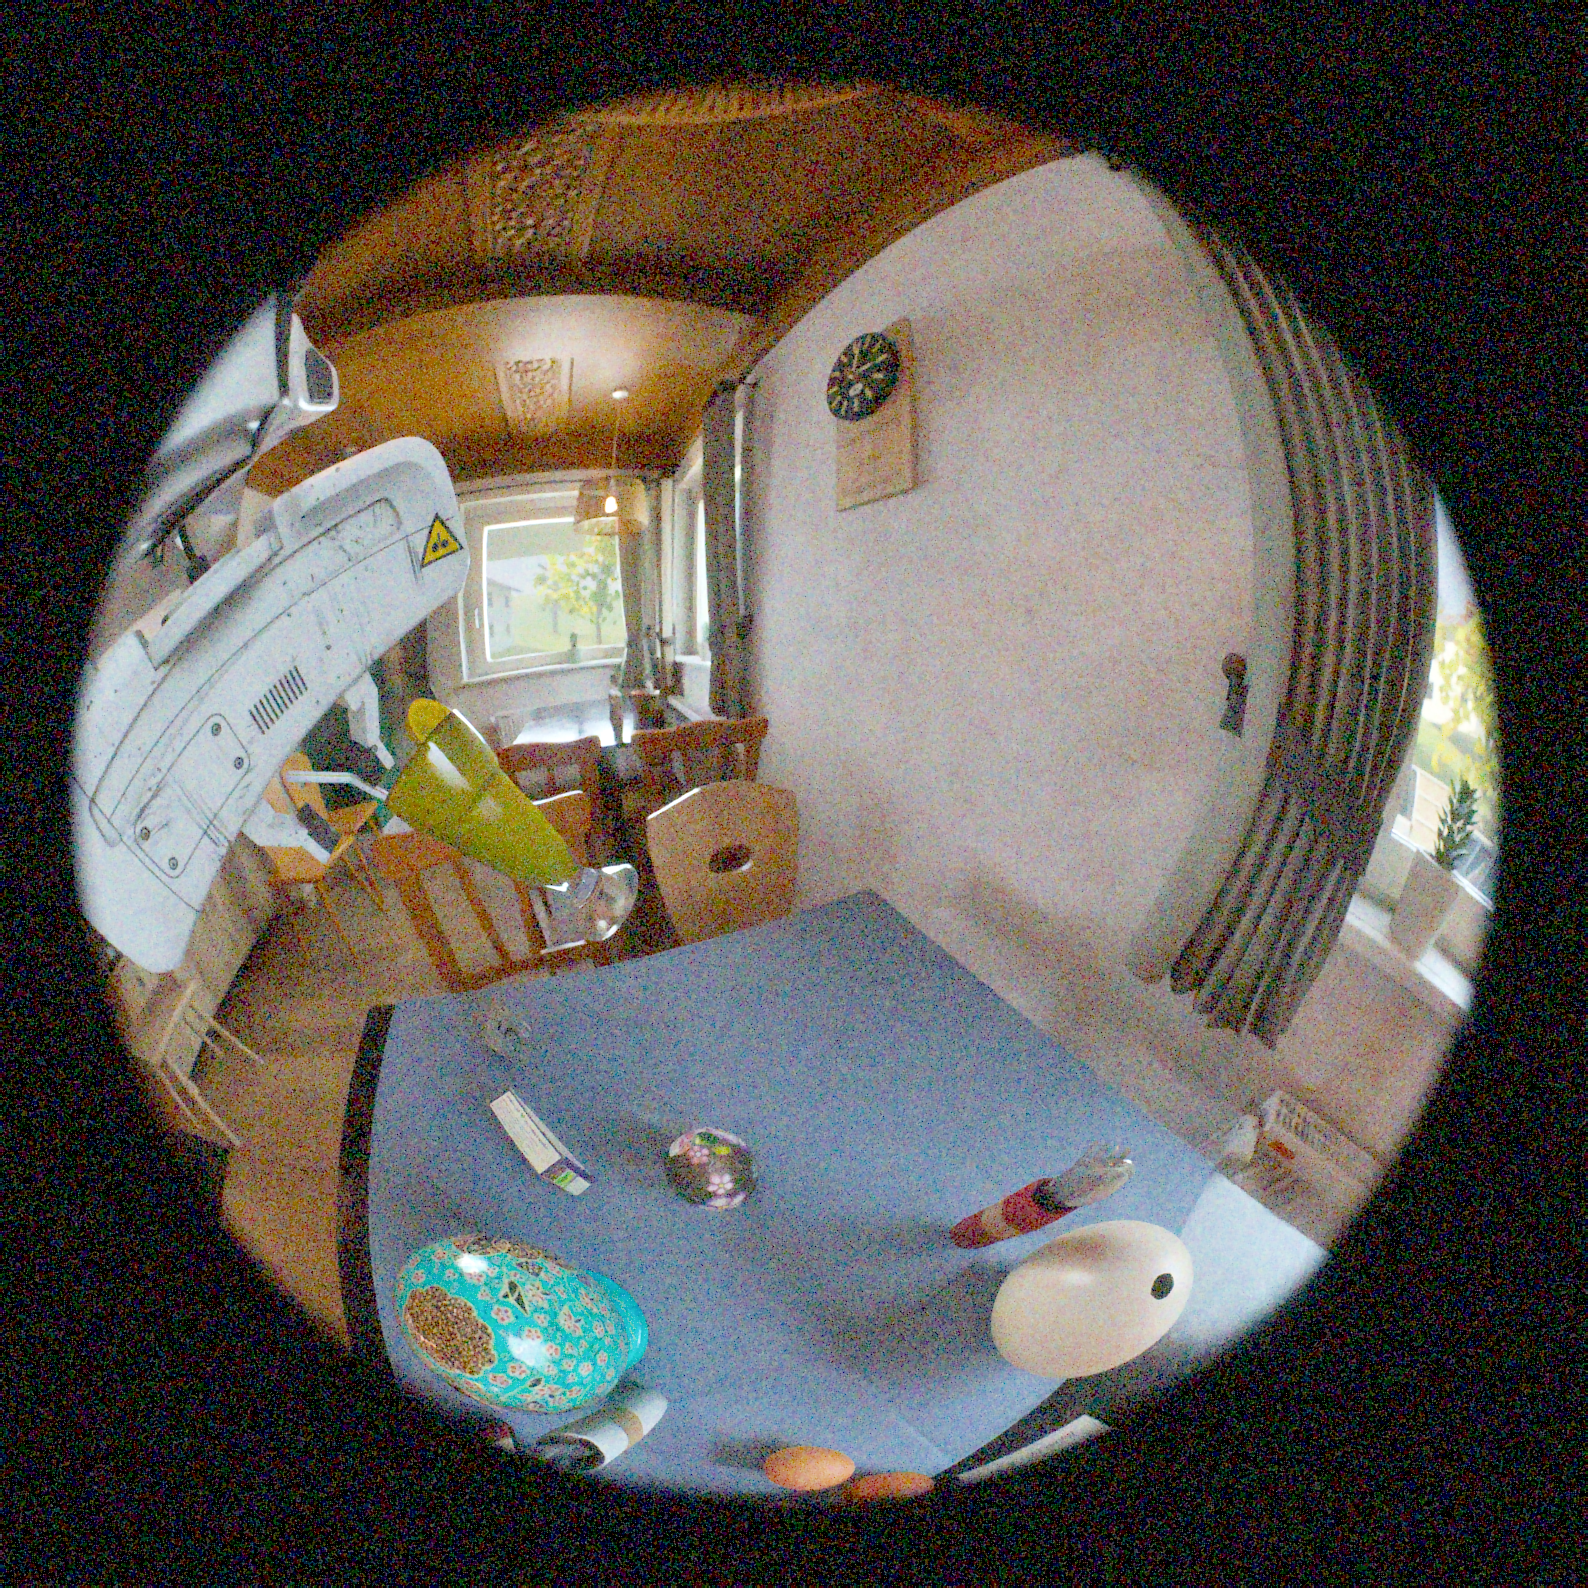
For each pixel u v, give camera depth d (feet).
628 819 7.991
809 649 3.883
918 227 0.873
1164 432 0.770
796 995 1.445
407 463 0.202
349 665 0.258
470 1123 0.725
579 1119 0.868
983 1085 1.015
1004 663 2.048
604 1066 1.072
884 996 1.433
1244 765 0.840
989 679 2.168
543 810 2.045
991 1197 0.643
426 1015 1.044
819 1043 1.236
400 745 6.563
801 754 4.389
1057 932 1.942
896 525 2.505
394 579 0.278
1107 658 1.487
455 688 6.932
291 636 0.169
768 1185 0.754
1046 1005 2.002
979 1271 0.435
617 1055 1.123
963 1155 0.793
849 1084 1.077
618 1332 0.197
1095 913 1.714
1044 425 1.291
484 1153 0.651
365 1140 0.465
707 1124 0.929
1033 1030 1.190
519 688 7.727
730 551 4.567
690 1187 0.577
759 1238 0.600
